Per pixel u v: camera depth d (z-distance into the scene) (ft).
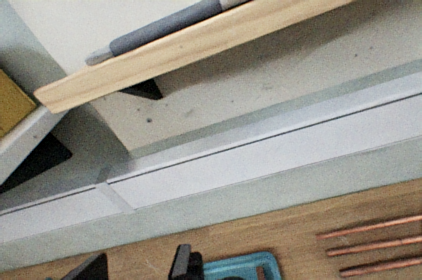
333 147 1.104
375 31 0.787
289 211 1.615
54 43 0.765
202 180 1.222
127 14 0.719
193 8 0.554
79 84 0.516
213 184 1.249
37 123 0.802
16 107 0.859
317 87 0.920
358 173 1.446
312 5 0.433
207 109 0.965
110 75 0.505
